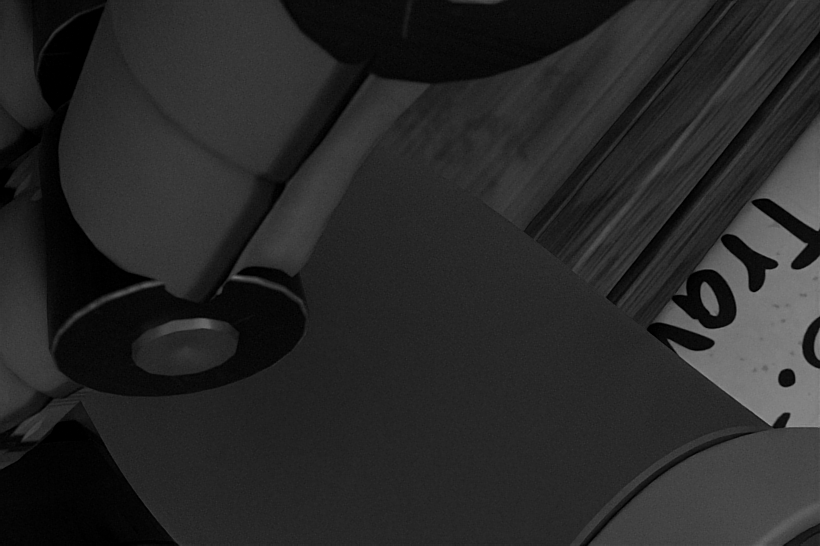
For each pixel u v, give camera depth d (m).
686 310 0.372
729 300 0.366
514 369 0.081
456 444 0.077
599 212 0.342
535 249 0.106
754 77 0.355
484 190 0.343
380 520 0.078
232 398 0.094
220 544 0.097
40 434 0.054
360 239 0.100
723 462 0.070
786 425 0.329
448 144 0.326
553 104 0.349
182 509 0.102
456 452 0.076
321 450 0.084
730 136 0.358
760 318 0.356
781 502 0.065
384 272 0.095
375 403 0.083
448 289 0.091
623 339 0.087
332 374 0.087
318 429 0.085
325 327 0.091
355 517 0.080
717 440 0.074
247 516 0.091
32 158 0.060
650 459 0.071
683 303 0.374
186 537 0.106
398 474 0.078
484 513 0.072
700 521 0.065
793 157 0.389
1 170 0.060
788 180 0.384
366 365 0.086
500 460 0.074
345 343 0.089
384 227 0.101
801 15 0.359
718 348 0.357
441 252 0.097
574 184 0.360
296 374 0.090
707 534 0.064
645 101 0.368
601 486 0.070
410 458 0.078
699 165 0.353
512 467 0.073
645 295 0.360
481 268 0.095
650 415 0.075
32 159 0.060
